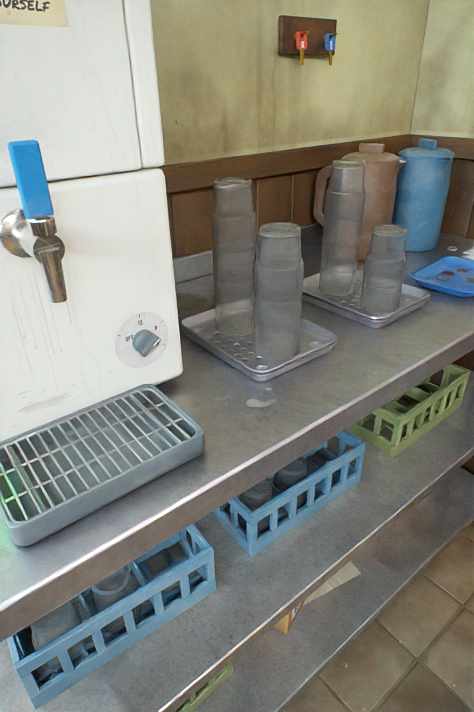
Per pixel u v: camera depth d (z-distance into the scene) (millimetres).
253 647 956
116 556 414
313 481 798
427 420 1028
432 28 1096
